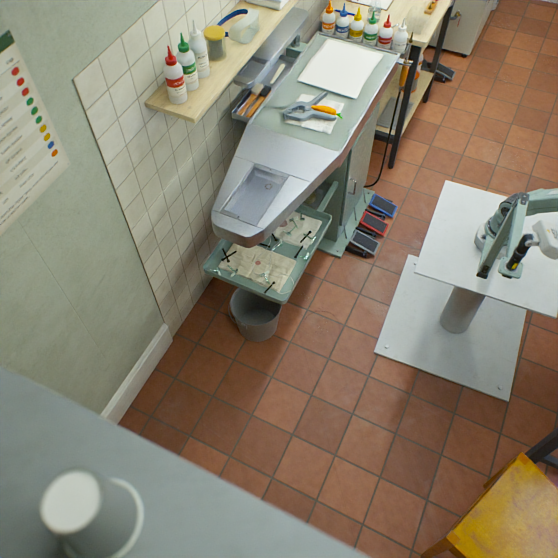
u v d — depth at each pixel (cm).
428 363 267.3
